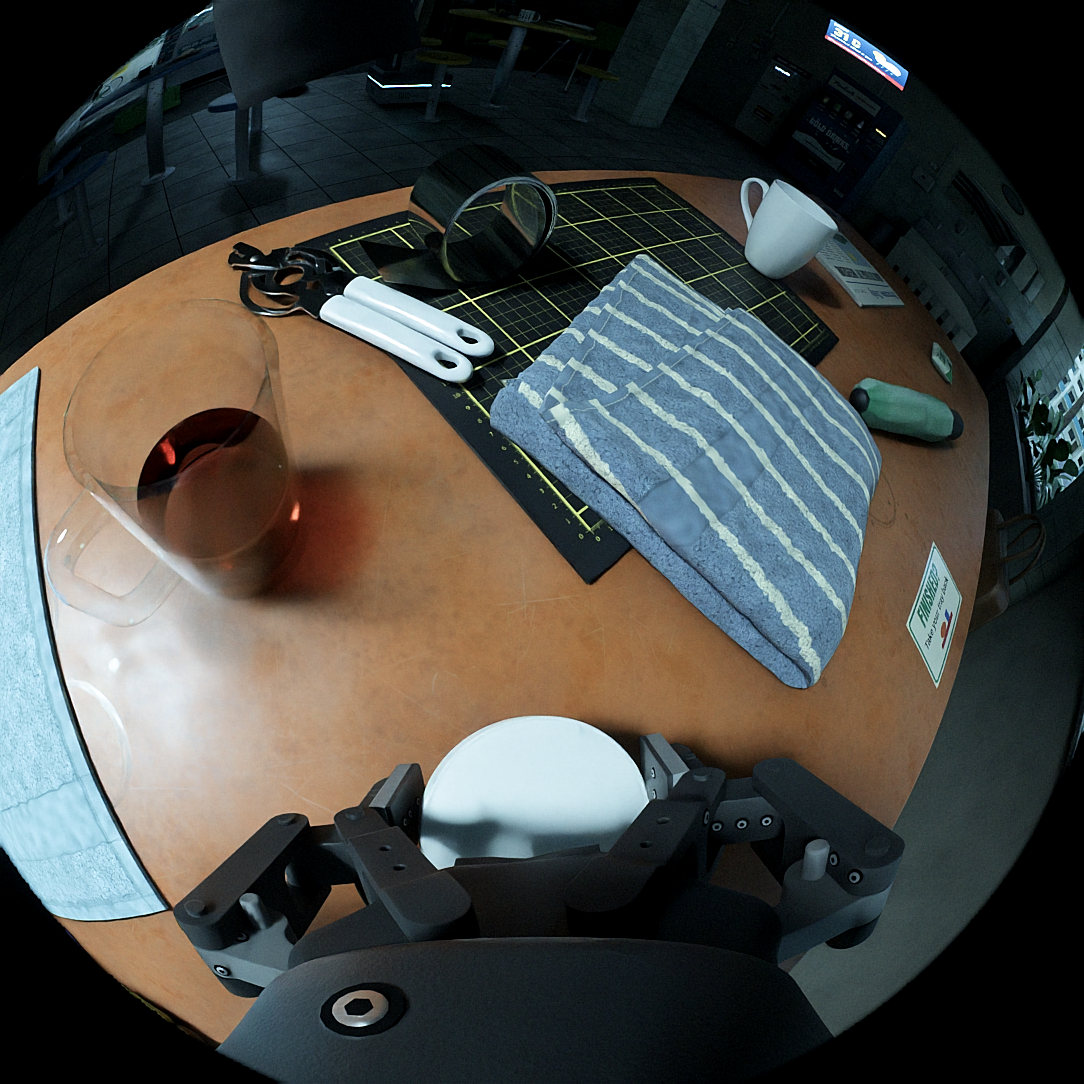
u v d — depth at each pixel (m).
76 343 0.209
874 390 0.338
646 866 0.064
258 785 0.159
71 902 0.080
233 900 0.061
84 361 0.207
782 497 0.250
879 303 0.549
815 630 0.219
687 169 2.520
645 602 0.237
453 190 0.229
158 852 0.129
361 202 0.321
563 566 0.234
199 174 1.413
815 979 0.506
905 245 0.919
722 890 0.060
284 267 0.263
